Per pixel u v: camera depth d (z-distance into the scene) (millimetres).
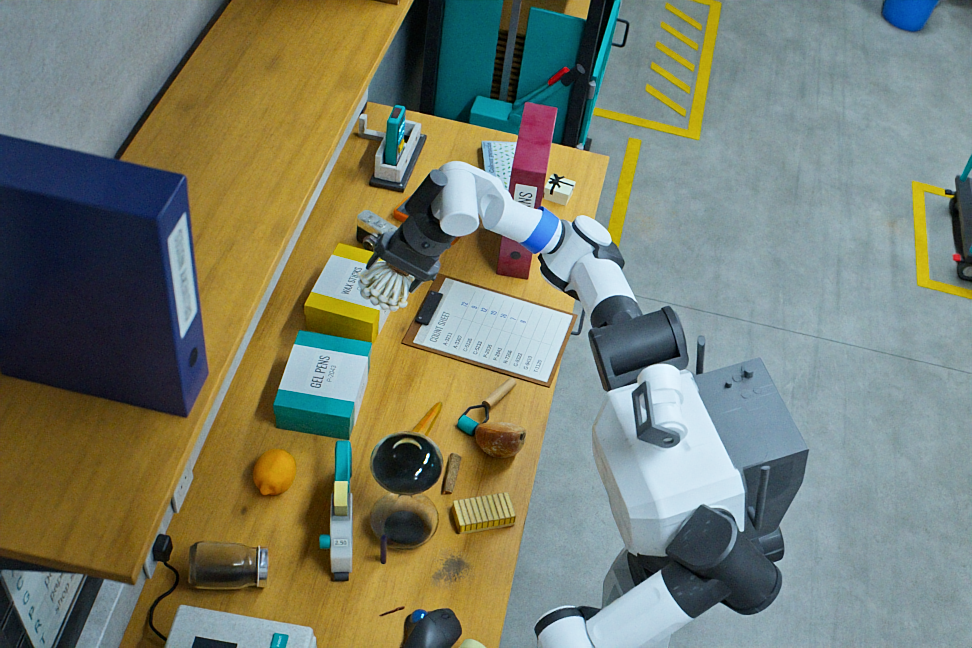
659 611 1759
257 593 2008
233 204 1549
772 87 5052
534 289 2663
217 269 1472
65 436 1256
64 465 1234
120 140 1579
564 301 2667
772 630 3356
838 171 4805
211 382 1364
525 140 2492
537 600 3190
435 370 2436
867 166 4887
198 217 1516
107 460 1256
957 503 3866
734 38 5214
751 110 4898
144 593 1938
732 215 4434
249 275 1482
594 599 3246
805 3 5596
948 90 5469
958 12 6003
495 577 2180
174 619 1795
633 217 4266
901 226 4698
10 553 1159
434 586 2129
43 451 1236
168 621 1922
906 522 3752
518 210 2058
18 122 1265
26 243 1118
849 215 4643
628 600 1777
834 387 4029
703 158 4600
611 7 3969
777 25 5391
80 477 1232
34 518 1184
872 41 5550
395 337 2458
